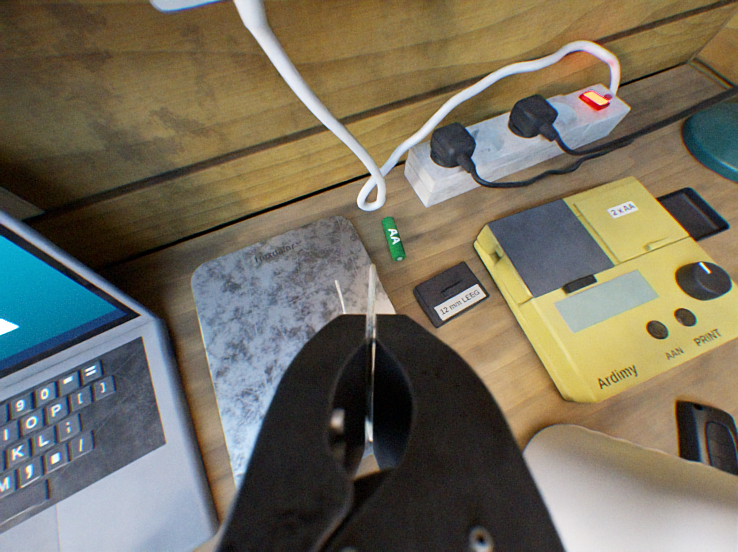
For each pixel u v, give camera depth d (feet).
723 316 0.773
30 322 0.683
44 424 0.729
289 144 0.867
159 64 0.578
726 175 1.131
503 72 0.850
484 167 1.007
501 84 1.030
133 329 0.832
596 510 0.471
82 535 0.644
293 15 0.603
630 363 0.722
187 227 0.973
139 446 0.714
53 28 0.480
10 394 0.759
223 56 0.612
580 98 1.137
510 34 0.869
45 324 0.702
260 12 0.383
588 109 1.112
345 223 0.975
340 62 0.726
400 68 0.810
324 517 0.173
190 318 0.899
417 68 0.833
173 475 0.691
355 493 0.221
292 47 0.652
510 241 0.846
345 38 0.683
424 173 0.977
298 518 0.172
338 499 0.181
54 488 0.678
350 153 1.003
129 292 0.931
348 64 0.738
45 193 0.692
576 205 0.904
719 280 0.765
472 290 0.884
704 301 0.790
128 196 0.789
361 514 0.174
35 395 0.758
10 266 0.592
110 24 0.503
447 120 1.069
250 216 1.290
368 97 0.845
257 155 0.852
